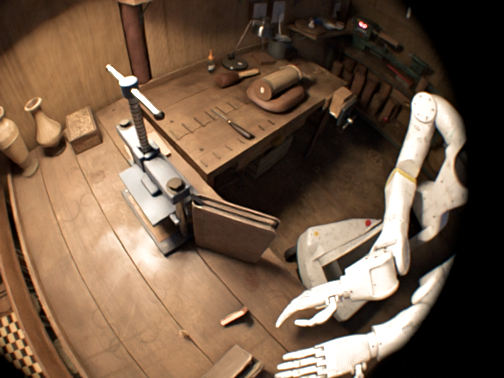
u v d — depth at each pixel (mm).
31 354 439
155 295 580
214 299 572
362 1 1503
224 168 888
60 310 532
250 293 577
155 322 534
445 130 377
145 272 618
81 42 765
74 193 772
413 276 1156
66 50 746
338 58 2239
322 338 474
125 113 1007
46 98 825
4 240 654
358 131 2051
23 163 769
